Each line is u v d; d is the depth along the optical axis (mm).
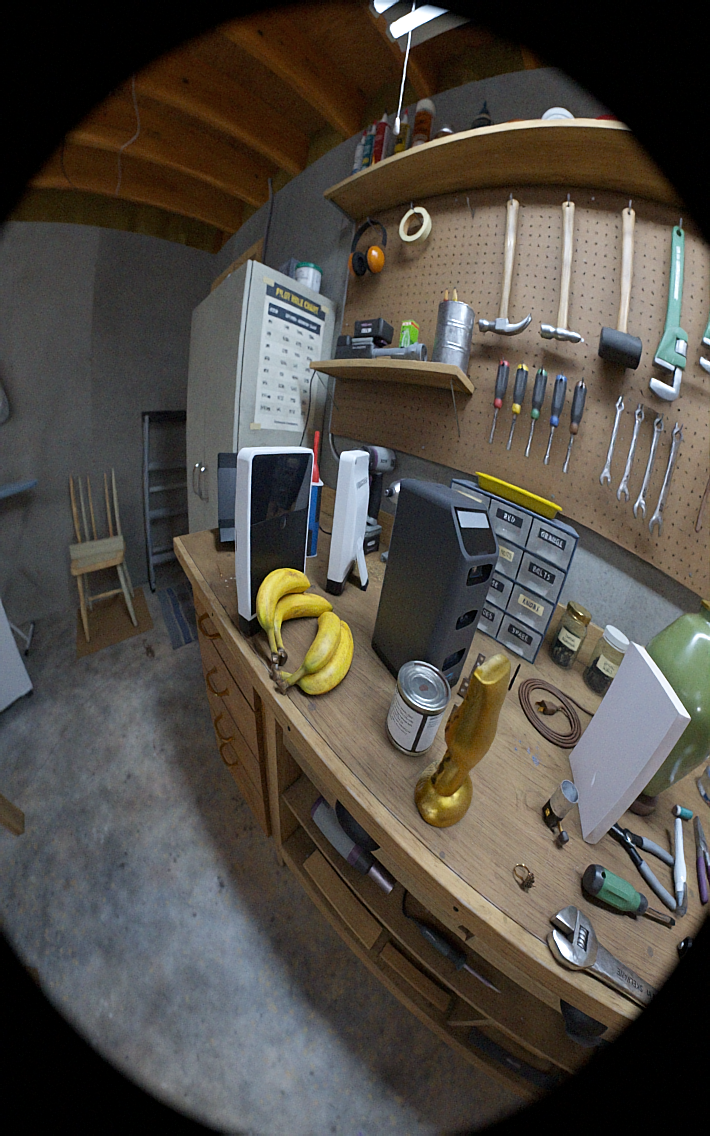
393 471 892
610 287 327
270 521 422
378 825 253
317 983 533
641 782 169
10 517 1000
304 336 849
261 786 671
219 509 710
